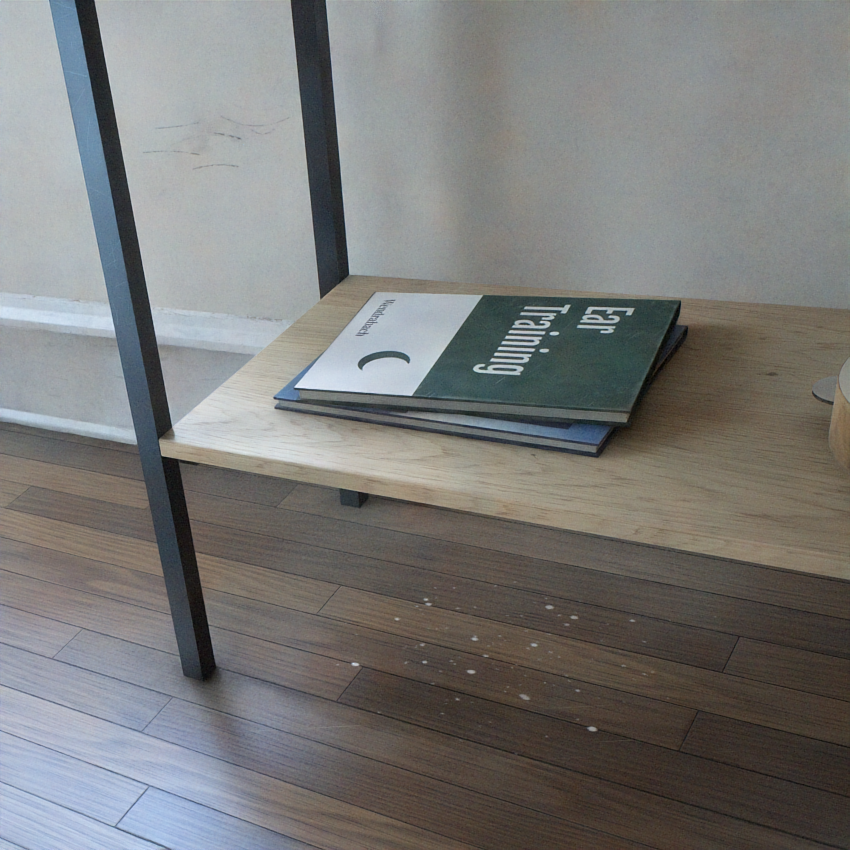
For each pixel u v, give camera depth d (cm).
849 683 108.0
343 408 105.7
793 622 115.6
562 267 122.1
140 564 145.0
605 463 93.0
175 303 153.7
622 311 107.0
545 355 103.1
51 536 154.0
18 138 153.9
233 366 152.3
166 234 148.6
